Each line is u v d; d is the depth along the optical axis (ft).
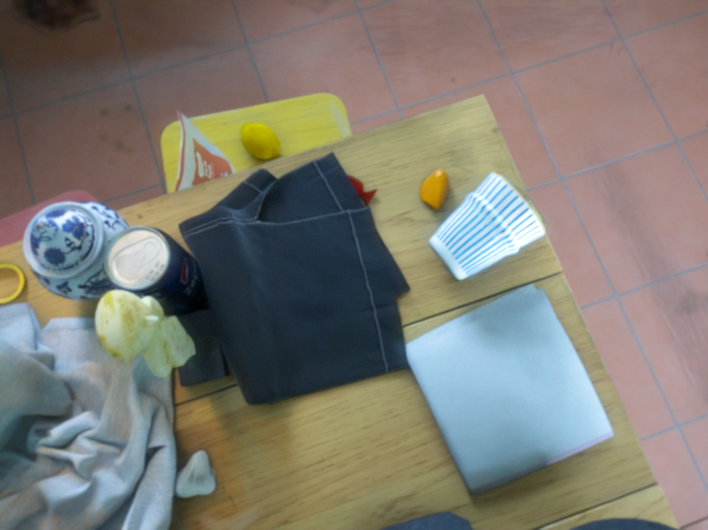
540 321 1.791
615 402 1.762
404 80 4.755
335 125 3.040
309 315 1.805
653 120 4.650
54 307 1.847
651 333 4.229
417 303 1.842
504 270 1.867
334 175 1.917
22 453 1.727
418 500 1.697
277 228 1.871
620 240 4.405
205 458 1.672
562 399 1.714
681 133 4.620
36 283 1.867
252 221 1.856
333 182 1.914
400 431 1.746
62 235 1.516
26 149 4.627
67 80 4.778
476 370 1.728
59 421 1.738
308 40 4.855
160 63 4.811
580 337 1.812
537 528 1.690
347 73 4.775
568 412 1.710
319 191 1.916
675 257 4.369
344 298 1.824
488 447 1.679
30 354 1.660
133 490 1.689
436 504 1.694
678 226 4.429
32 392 1.632
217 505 1.698
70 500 1.599
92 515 1.624
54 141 4.642
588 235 4.417
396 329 1.811
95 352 1.795
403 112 4.684
